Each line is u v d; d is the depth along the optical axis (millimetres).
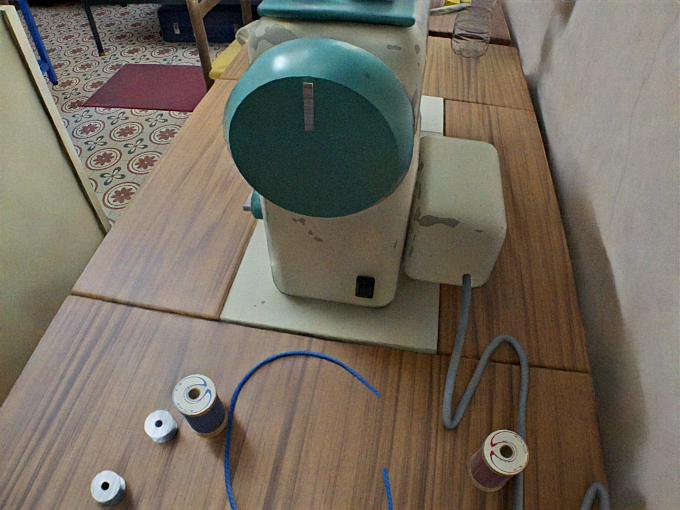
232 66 676
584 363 354
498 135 563
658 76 344
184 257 421
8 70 657
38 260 829
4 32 629
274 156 212
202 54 1277
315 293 370
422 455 307
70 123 1959
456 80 657
